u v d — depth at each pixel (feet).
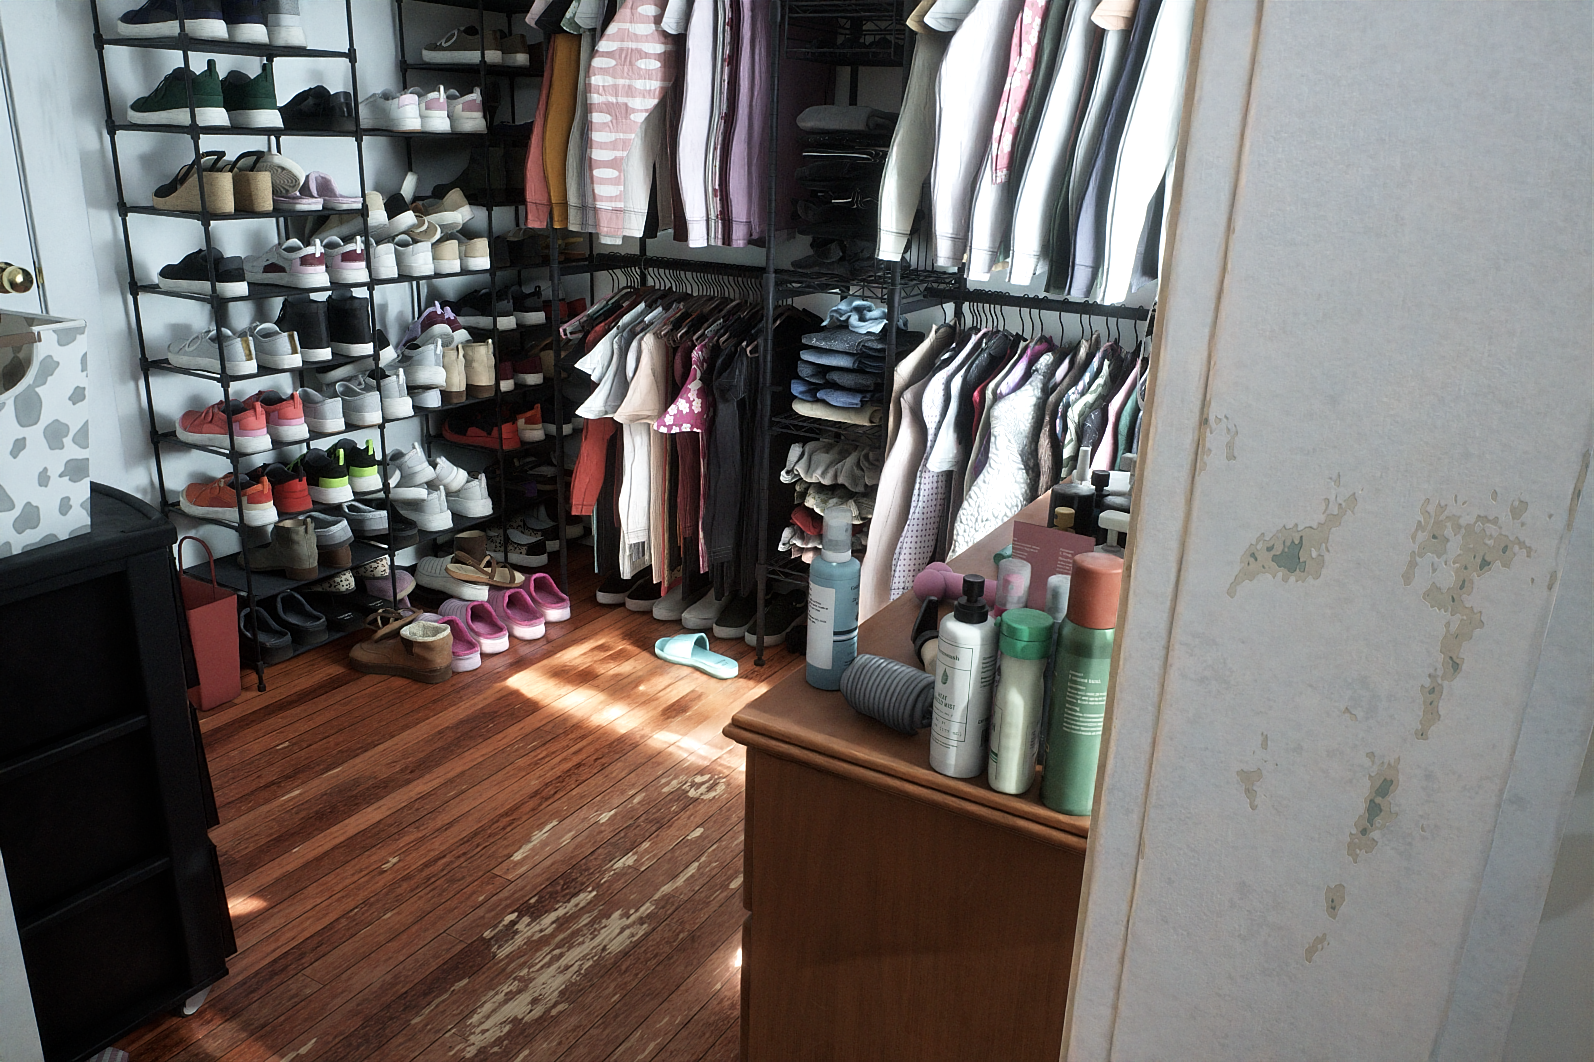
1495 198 0.824
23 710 4.731
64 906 4.959
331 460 8.984
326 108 8.493
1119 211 6.978
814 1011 3.456
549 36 9.111
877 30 9.006
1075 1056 1.208
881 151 8.307
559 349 9.882
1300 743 0.991
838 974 3.371
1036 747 2.903
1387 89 0.840
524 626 9.891
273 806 7.444
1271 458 0.944
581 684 9.206
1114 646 1.134
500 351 10.975
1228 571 0.985
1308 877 1.018
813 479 9.059
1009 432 7.883
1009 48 7.249
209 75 7.634
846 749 3.095
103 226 8.255
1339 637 0.953
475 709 8.757
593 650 9.806
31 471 4.563
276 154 8.242
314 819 7.323
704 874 6.926
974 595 2.863
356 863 6.909
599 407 9.547
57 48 7.745
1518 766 0.926
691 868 6.978
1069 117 7.156
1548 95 0.794
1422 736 0.941
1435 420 0.878
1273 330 0.919
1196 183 0.935
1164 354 0.984
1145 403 1.060
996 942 3.066
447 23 10.502
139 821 5.253
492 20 10.942
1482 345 0.851
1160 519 1.019
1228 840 1.046
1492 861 0.954
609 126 8.670
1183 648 1.021
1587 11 0.772
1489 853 0.944
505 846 7.123
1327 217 0.880
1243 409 0.945
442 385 9.734
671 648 9.597
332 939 6.267
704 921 6.517
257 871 6.804
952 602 4.090
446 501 10.687
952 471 8.470
